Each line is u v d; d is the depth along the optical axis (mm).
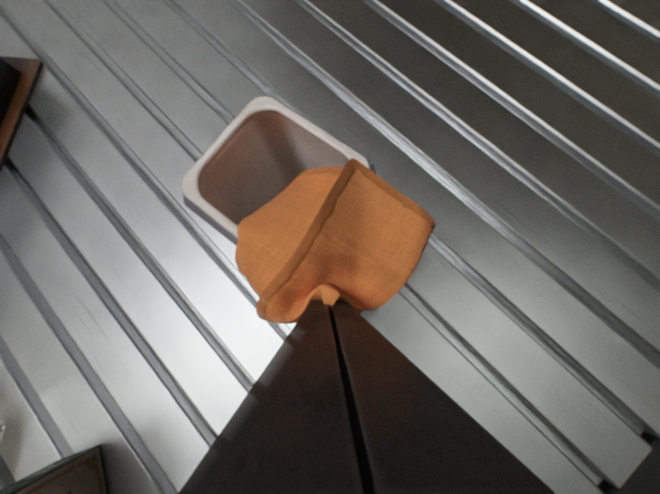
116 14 310
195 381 227
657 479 195
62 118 287
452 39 272
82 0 316
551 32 266
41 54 321
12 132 284
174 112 278
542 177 239
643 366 206
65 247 260
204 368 228
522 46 265
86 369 240
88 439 224
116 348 236
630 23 267
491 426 206
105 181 269
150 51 295
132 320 240
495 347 216
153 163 269
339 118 264
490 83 260
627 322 213
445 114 262
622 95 249
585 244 226
